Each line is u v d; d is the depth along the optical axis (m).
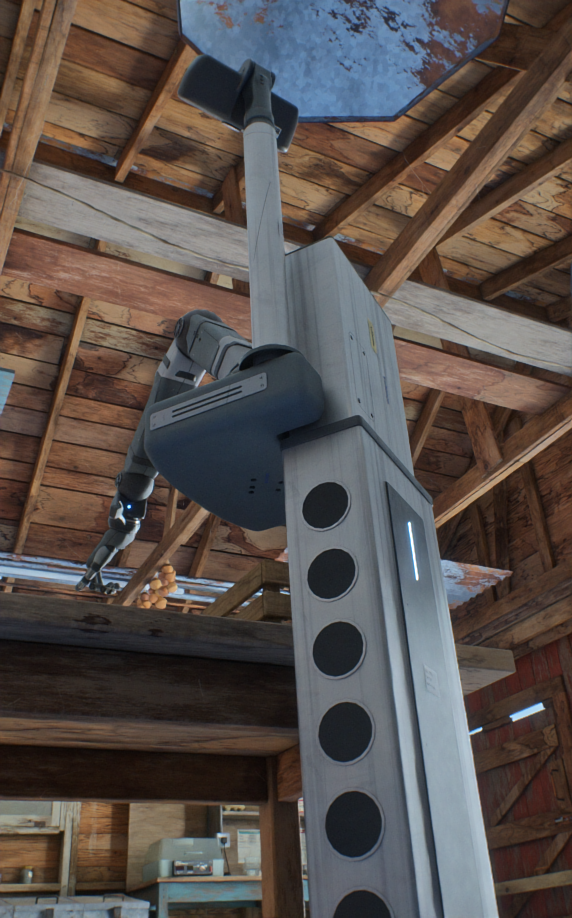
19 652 1.194
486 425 4.198
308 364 1.096
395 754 0.865
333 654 0.947
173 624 1.239
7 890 5.078
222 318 3.196
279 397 1.063
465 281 5.737
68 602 1.184
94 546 5.735
